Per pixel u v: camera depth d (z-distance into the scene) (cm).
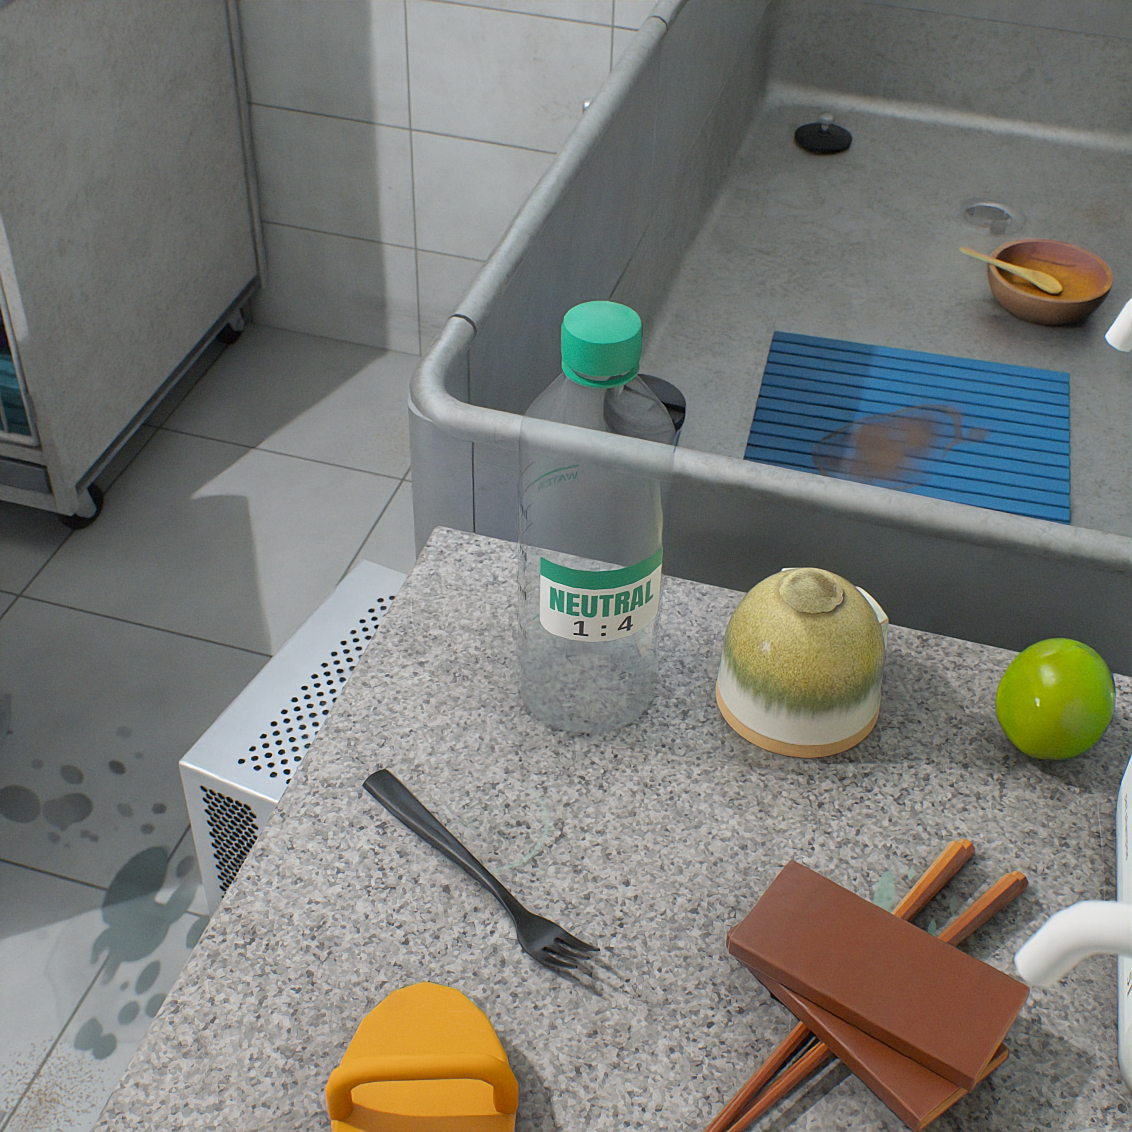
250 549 227.1
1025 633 97.0
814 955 67.2
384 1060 60.4
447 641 85.7
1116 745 81.1
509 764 79.3
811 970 66.7
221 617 216.6
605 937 71.8
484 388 114.3
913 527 93.8
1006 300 170.8
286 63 236.4
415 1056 60.7
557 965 69.5
